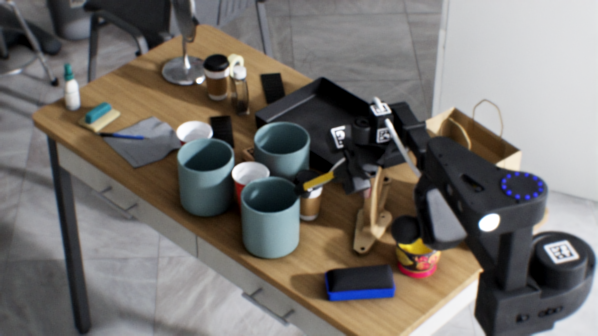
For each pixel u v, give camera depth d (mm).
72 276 3443
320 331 2694
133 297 3703
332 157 2993
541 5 3708
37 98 4488
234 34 4818
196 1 3791
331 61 4675
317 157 2940
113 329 3601
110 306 3674
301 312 2713
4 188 4094
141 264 3814
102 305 3677
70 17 4713
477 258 2137
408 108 2427
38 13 4934
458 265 2707
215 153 2861
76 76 4596
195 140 2836
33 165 4188
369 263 2711
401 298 2628
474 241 2135
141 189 2905
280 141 2920
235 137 3060
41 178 4135
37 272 3785
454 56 3926
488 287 1974
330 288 2607
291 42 4775
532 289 1973
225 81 3144
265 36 4295
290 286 2655
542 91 3879
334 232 2789
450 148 1941
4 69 4631
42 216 3986
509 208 1833
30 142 4288
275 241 2686
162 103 3170
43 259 3830
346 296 2614
